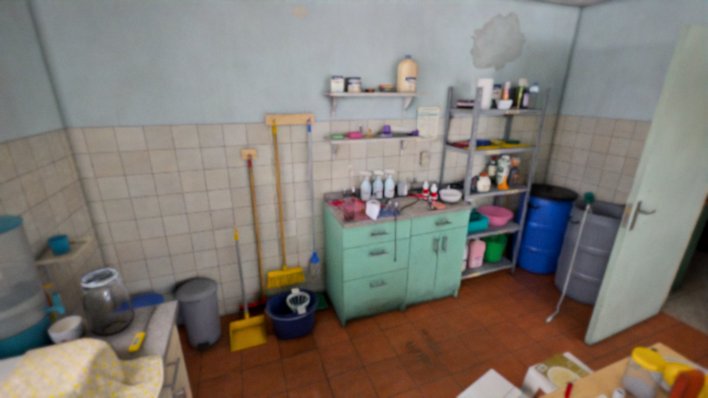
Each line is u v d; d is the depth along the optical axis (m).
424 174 2.754
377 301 2.378
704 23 2.108
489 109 2.473
